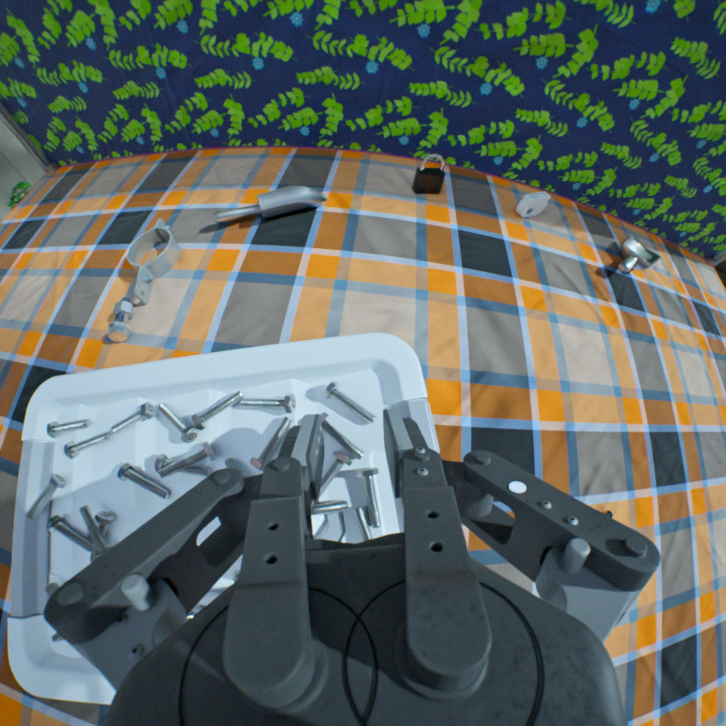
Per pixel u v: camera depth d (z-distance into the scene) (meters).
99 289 0.320
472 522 0.081
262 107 0.396
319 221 0.396
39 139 0.363
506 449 0.296
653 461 0.304
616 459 0.301
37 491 0.113
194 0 0.227
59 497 0.118
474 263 0.394
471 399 0.314
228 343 0.310
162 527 0.055
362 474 0.139
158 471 0.121
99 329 0.297
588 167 0.434
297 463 0.086
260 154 0.461
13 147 0.549
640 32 0.214
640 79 0.267
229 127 0.426
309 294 0.345
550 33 0.251
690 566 0.247
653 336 0.392
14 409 0.239
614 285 0.424
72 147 0.400
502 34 0.267
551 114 0.361
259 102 0.387
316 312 0.337
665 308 0.427
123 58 0.277
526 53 0.284
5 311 0.287
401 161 0.483
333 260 0.369
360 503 0.143
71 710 0.132
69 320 0.296
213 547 0.071
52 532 0.110
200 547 0.070
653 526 0.268
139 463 0.134
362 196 0.428
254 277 0.348
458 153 0.469
